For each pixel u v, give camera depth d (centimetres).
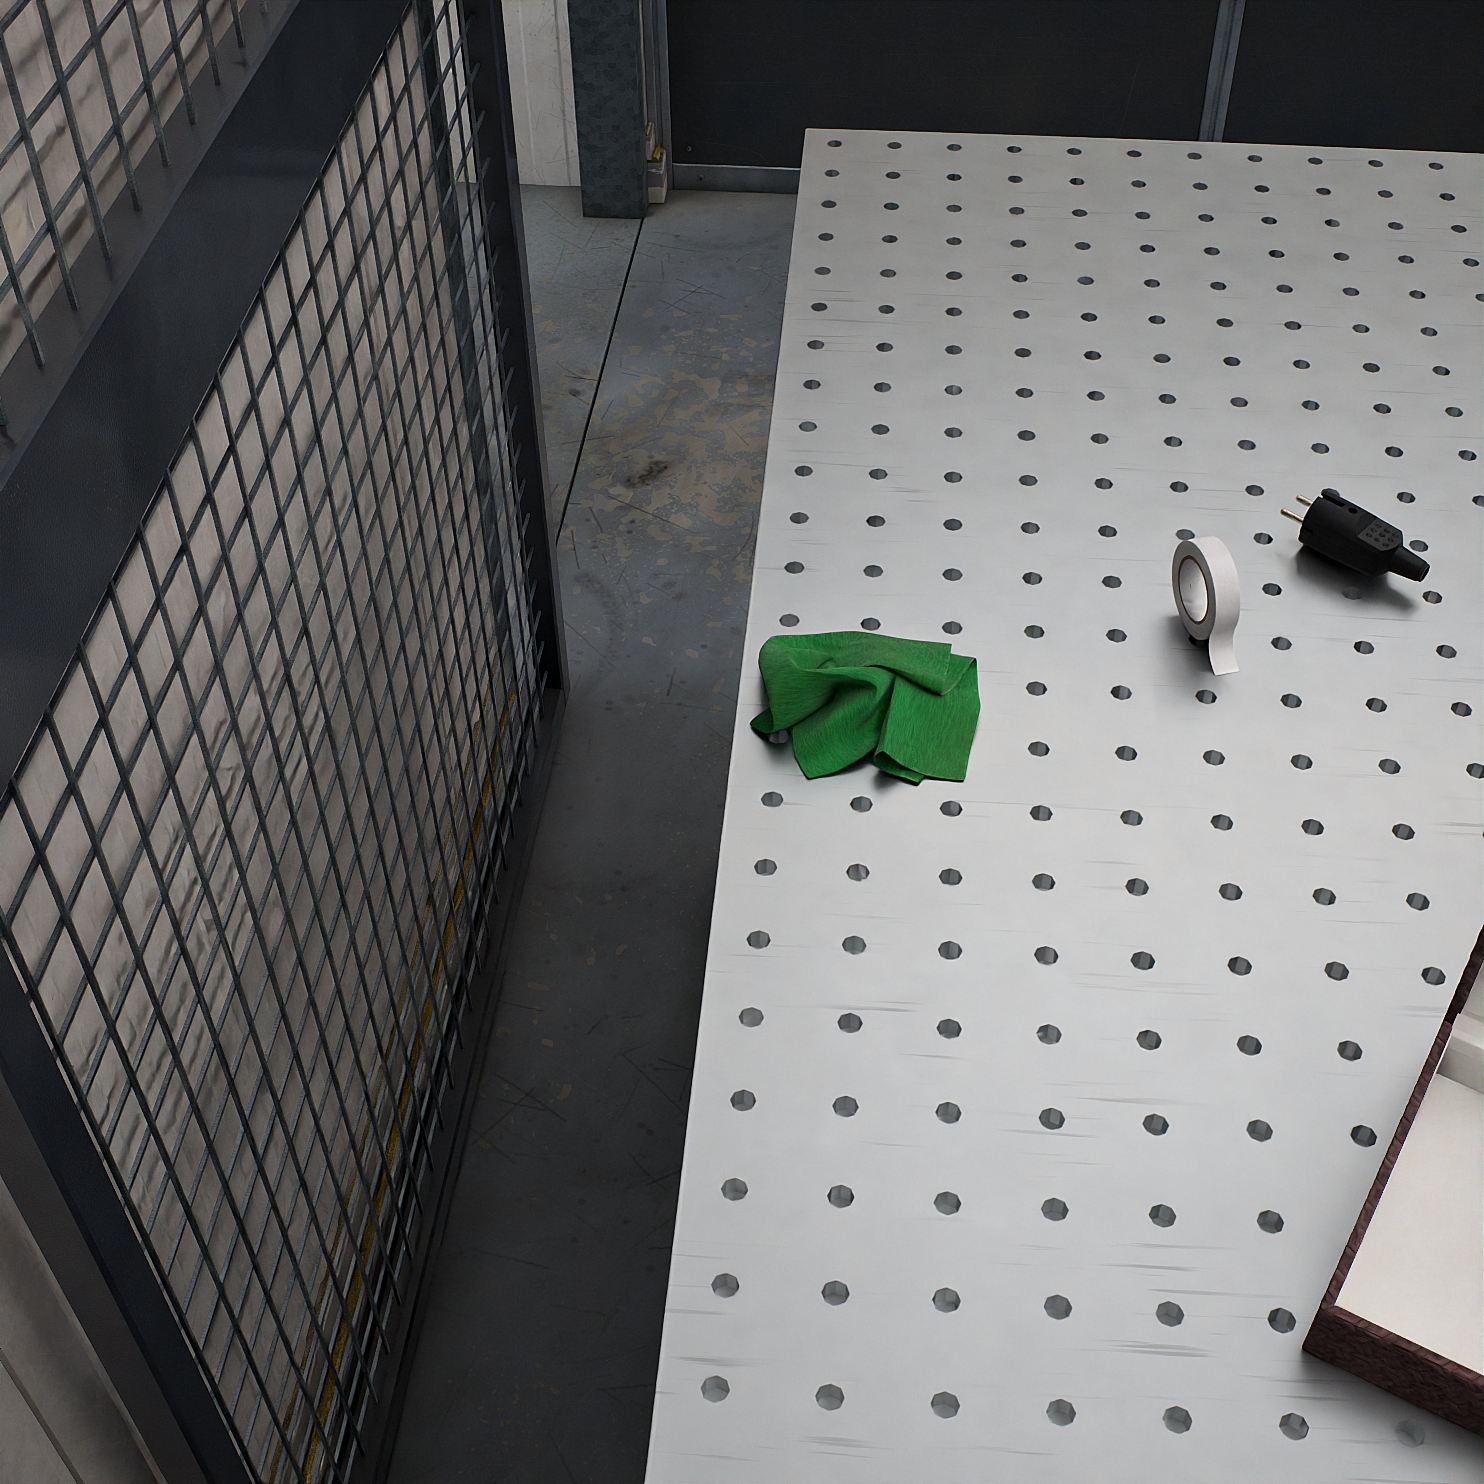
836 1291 88.6
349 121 143.4
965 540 125.0
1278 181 157.4
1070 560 123.5
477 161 184.1
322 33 129.5
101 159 112.9
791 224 329.4
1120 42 310.8
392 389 180.0
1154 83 315.2
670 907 222.8
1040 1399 83.6
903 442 132.6
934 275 147.6
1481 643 117.5
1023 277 147.7
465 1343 184.6
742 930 102.4
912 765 110.0
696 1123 93.9
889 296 145.6
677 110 327.6
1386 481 129.0
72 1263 105.5
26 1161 98.0
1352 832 106.7
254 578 129.3
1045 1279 87.7
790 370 138.8
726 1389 85.1
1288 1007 98.3
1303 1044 96.7
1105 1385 84.0
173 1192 136.2
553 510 274.8
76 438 95.6
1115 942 101.5
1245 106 316.3
